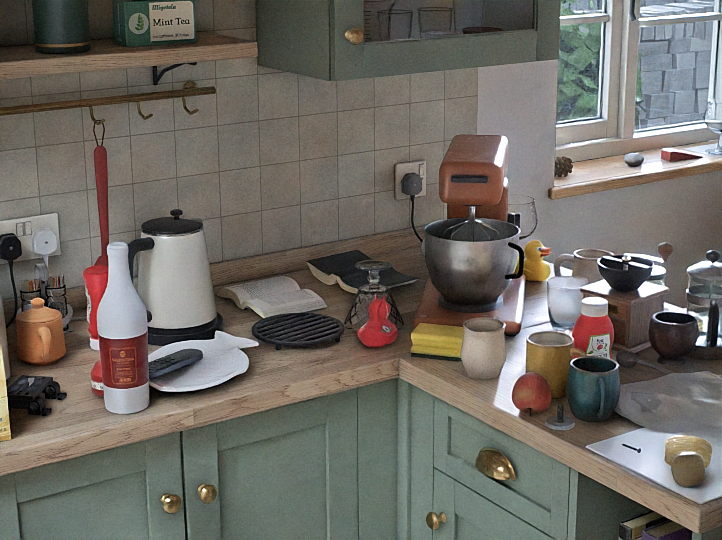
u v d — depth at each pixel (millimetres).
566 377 2210
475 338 2281
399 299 2750
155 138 2696
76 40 2362
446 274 2526
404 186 3053
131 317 2116
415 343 2420
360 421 2437
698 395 2223
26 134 2542
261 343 2493
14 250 2550
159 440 2206
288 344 2444
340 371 2349
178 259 2456
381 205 3055
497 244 2496
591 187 3400
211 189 2797
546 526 2169
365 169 3006
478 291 2527
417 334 2404
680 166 3585
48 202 2600
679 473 1864
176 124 2715
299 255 2953
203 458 2263
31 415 2160
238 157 2815
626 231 3546
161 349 2399
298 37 2625
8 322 2606
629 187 3512
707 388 2253
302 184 2921
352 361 2396
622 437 2052
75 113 2588
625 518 2169
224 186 2813
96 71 2591
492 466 2232
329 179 2958
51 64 2305
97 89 2601
